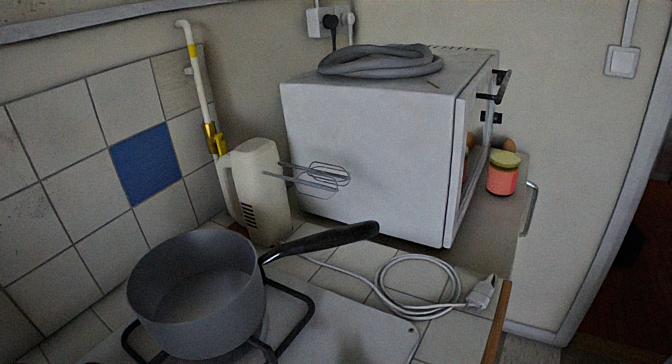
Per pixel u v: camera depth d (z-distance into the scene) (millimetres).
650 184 2102
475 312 443
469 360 377
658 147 718
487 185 759
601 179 853
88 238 476
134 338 427
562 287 1073
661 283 1329
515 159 711
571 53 762
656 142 714
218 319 334
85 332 442
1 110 341
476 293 458
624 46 670
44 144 396
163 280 446
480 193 763
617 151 795
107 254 510
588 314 1274
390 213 607
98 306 492
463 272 515
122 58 481
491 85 768
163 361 394
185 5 544
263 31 742
